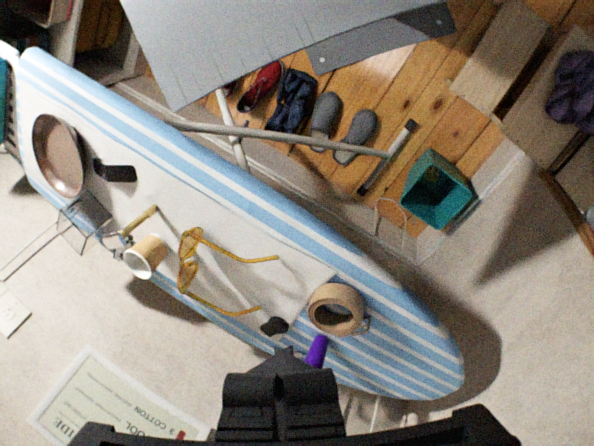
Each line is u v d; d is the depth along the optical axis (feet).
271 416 0.326
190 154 1.410
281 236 1.495
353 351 1.803
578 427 0.974
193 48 1.130
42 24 2.353
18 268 1.842
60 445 1.245
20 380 1.389
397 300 1.484
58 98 1.487
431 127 3.635
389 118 3.756
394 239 4.247
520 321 1.866
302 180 4.228
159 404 1.738
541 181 2.393
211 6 1.014
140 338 2.023
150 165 1.512
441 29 2.938
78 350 1.739
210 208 1.533
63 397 1.463
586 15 2.151
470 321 2.424
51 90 1.472
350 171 4.318
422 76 3.344
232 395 0.349
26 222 2.103
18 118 1.717
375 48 3.309
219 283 1.832
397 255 4.058
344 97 3.795
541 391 1.353
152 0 1.050
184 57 1.162
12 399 1.282
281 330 1.820
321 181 4.426
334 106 3.748
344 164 4.209
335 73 3.662
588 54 1.455
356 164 4.235
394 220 4.498
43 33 2.715
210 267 1.780
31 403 1.341
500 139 3.388
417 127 3.696
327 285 1.536
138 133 1.437
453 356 1.581
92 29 3.337
